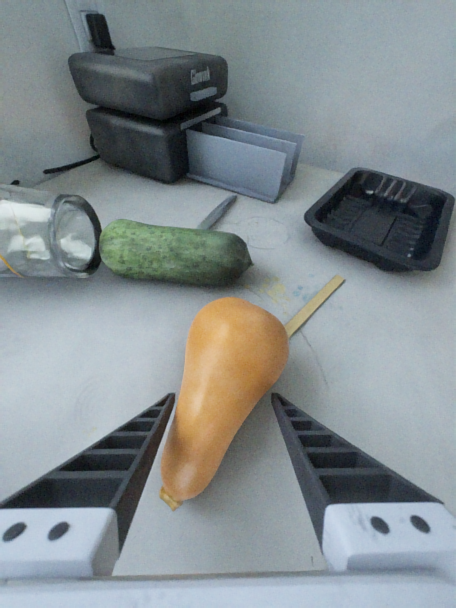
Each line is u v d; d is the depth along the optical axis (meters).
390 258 0.220
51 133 0.347
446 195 0.305
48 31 0.302
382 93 0.418
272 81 0.476
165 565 0.112
